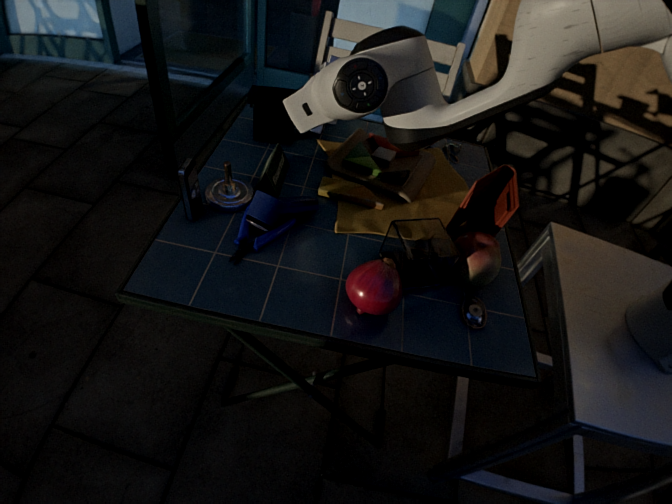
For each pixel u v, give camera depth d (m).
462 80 1.802
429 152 0.799
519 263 0.908
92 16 2.216
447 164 0.776
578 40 0.344
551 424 0.552
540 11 0.347
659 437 0.487
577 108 1.625
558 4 0.331
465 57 1.866
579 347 0.587
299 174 0.686
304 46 2.264
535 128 1.723
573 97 1.592
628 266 0.745
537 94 0.415
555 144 1.759
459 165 0.784
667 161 1.657
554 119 1.666
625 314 0.650
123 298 0.472
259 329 0.470
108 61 2.394
